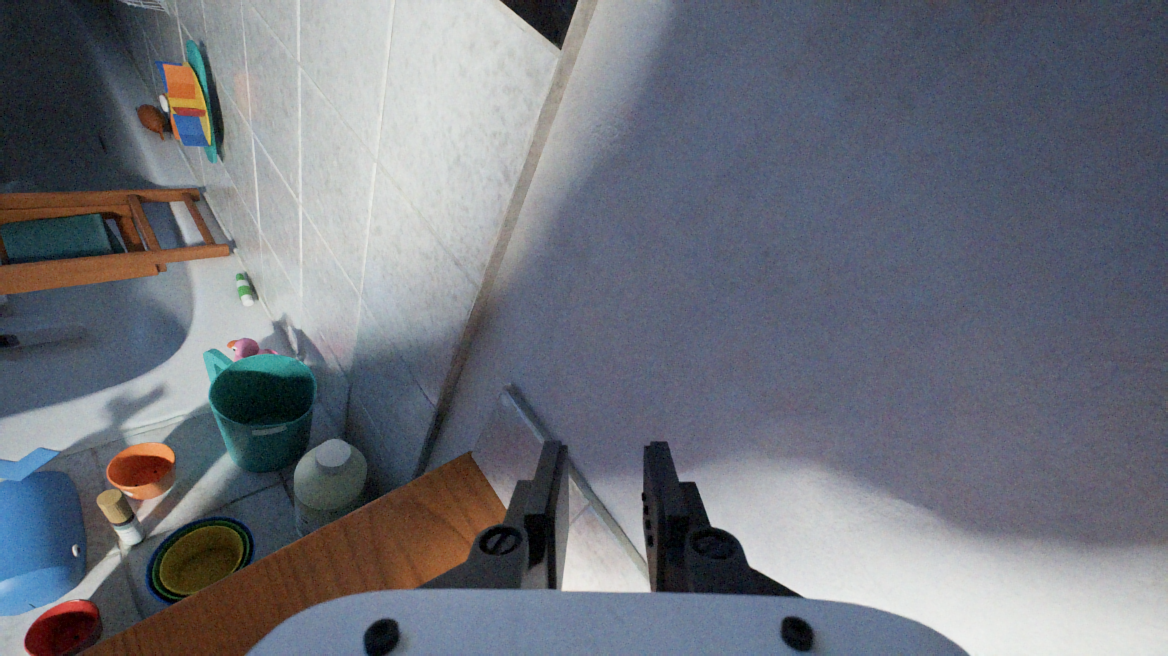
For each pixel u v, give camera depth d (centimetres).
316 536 30.0
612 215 22.4
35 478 46.0
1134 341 11.8
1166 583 12.5
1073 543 13.7
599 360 25.7
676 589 9.7
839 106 14.8
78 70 118.3
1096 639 13.9
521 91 22.8
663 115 19.1
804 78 15.3
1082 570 13.7
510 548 9.6
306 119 42.9
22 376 85.7
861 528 17.9
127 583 46.7
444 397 38.8
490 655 5.5
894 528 17.1
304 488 46.6
